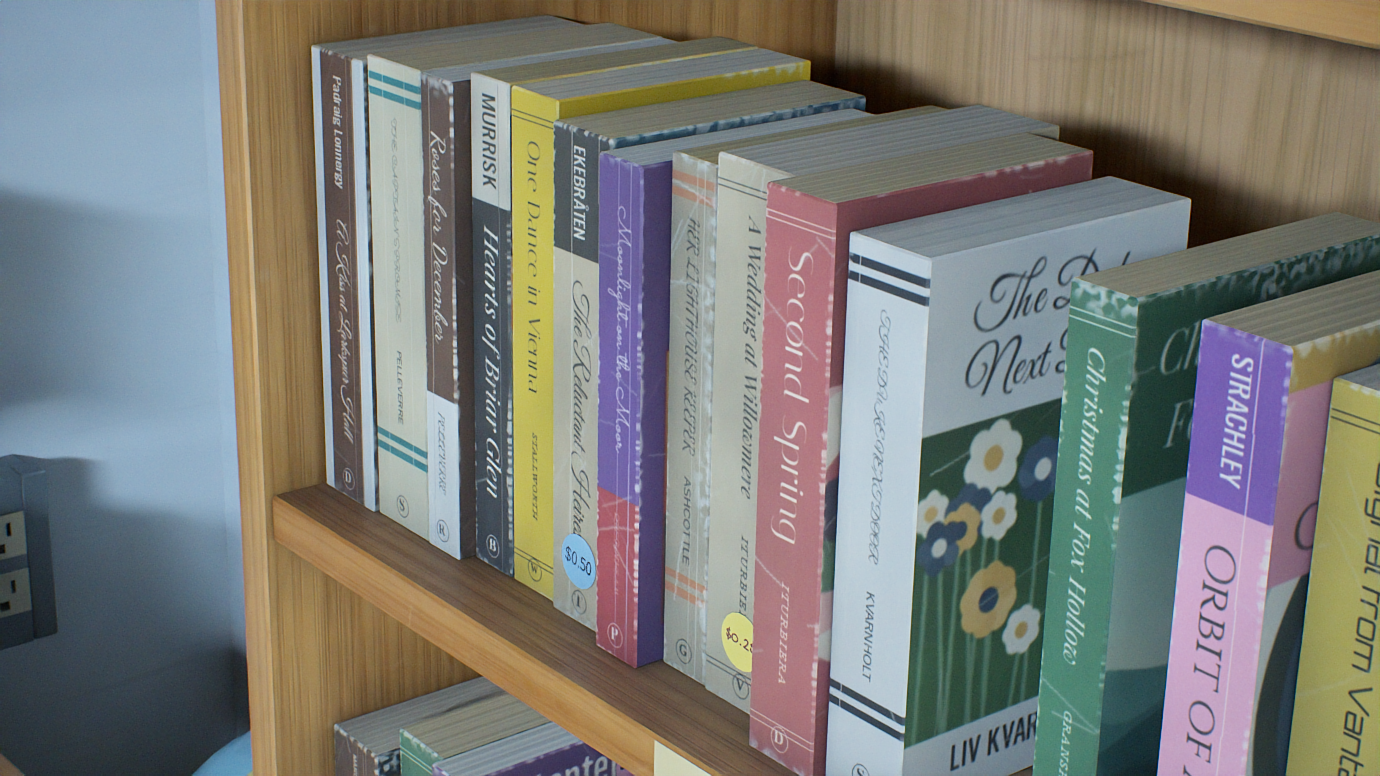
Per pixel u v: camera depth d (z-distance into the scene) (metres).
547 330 0.772
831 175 0.657
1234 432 0.537
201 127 1.521
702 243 0.701
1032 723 0.695
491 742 0.901
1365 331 0.536
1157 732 0.619
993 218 0.649
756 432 0.697
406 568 0.826
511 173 0.771
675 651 0.755
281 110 0.843
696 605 0.740
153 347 1.544
